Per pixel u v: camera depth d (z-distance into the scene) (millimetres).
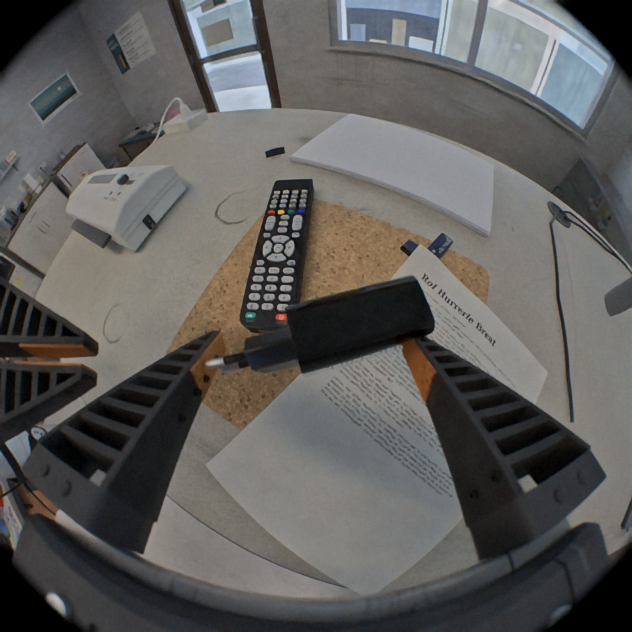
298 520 139
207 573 193
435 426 70
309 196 230
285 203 229
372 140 297
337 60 886
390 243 225
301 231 212
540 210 243
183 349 88
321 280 214
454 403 61
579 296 184
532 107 549
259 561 210
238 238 246
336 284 212
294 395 178
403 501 136
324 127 339
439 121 1018
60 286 267
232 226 255
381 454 155
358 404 171
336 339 76
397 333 78
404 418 163
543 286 195
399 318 79
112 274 252
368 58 810
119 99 1364
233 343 198
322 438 163
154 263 248
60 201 1219
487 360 173
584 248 211
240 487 152
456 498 132
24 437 147
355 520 135
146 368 72
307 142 318
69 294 254
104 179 251
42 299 266
